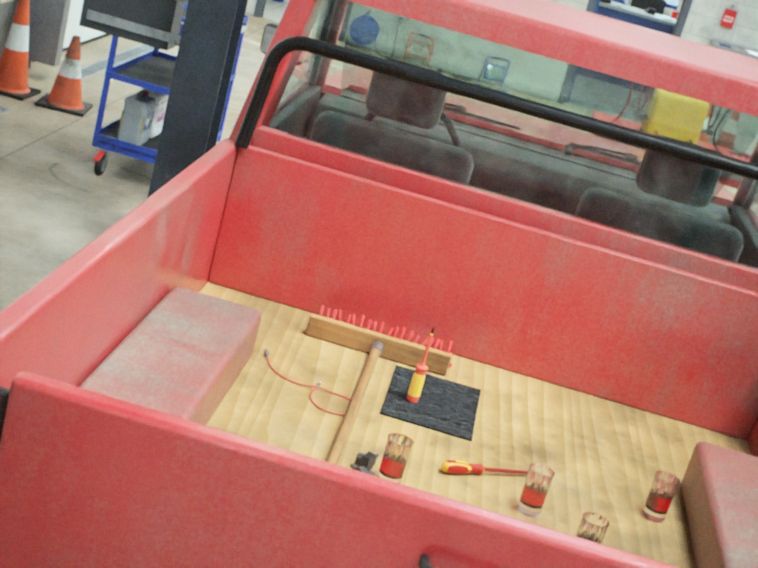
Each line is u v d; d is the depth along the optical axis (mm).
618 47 3429
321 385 3254
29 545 2044
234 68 7467
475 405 3374
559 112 3406
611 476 3192
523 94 12928
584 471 3179
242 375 3188
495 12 3446
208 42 5301
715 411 3626
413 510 1933
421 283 3629
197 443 1948
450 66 13028
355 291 3663
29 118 7612
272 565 1995
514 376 3648
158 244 2972
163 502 1987
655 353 3598
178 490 1977
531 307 3606
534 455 3191
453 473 2970
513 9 3504
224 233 3663
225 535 1990
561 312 3599
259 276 3689
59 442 1980
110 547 2025
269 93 3604
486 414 3349
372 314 3677
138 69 7080
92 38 10006
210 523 1987
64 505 2013
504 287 3599
